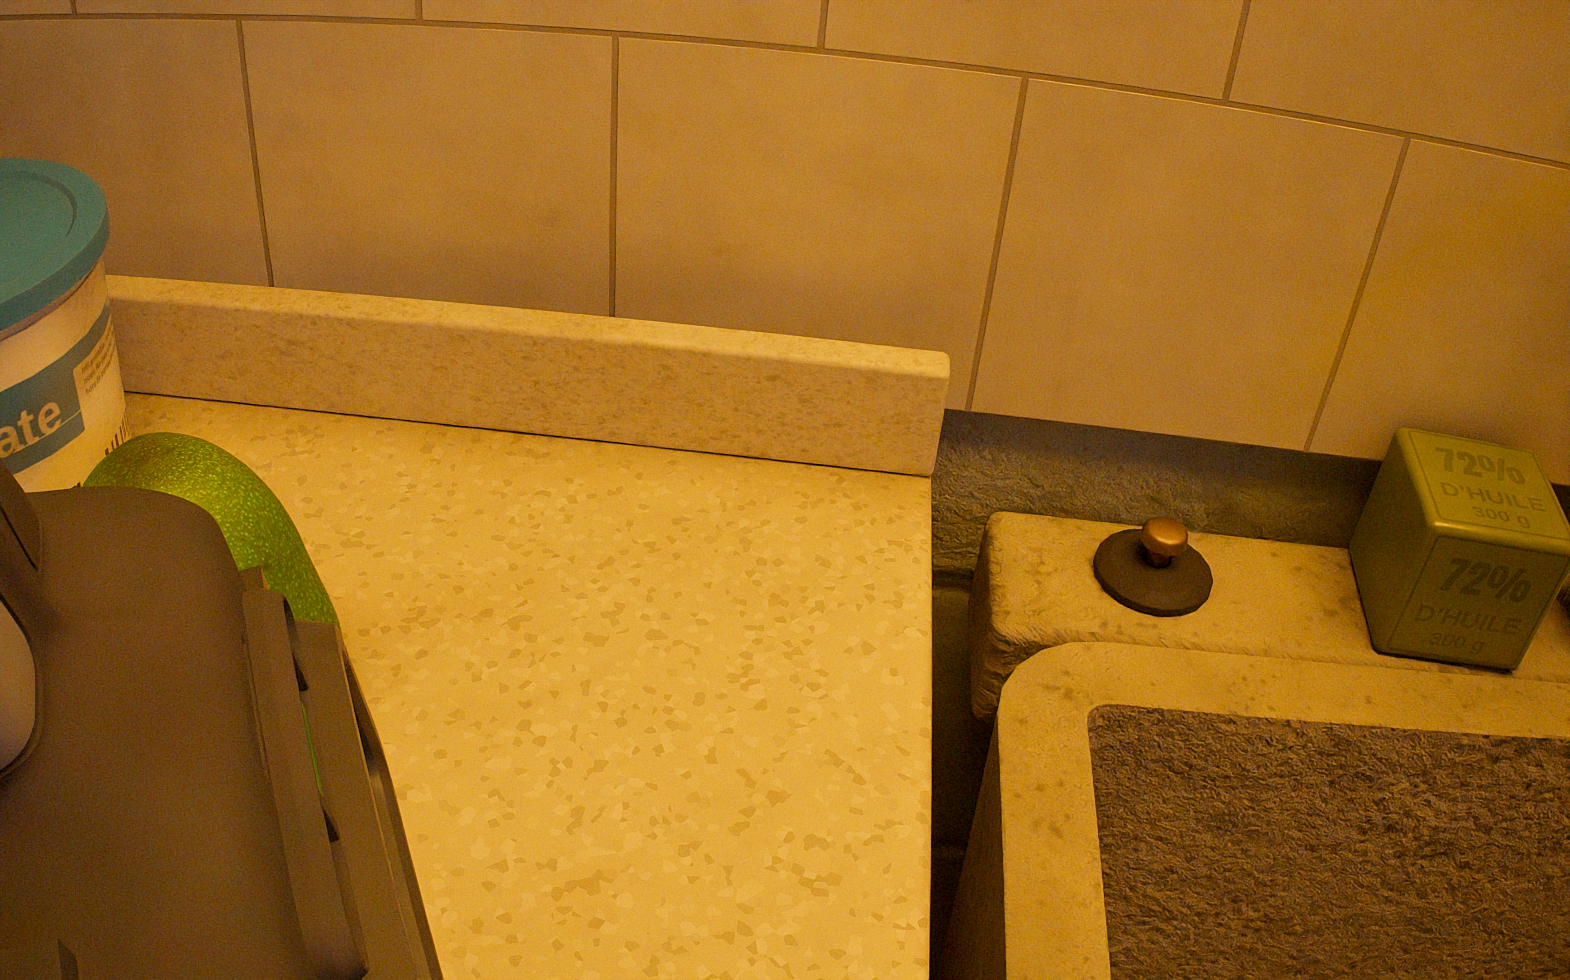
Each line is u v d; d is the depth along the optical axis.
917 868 0.389
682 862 0.387
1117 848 0.551
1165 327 0.532
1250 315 0.524
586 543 0.496
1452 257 0.497
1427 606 0.509
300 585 0.409
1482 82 0.452
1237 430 0.558
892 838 0.398
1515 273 0.497
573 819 0.396
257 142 0.521
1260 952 0.587
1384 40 0.449
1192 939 0.584
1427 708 0.505
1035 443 0.583
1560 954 0.577
